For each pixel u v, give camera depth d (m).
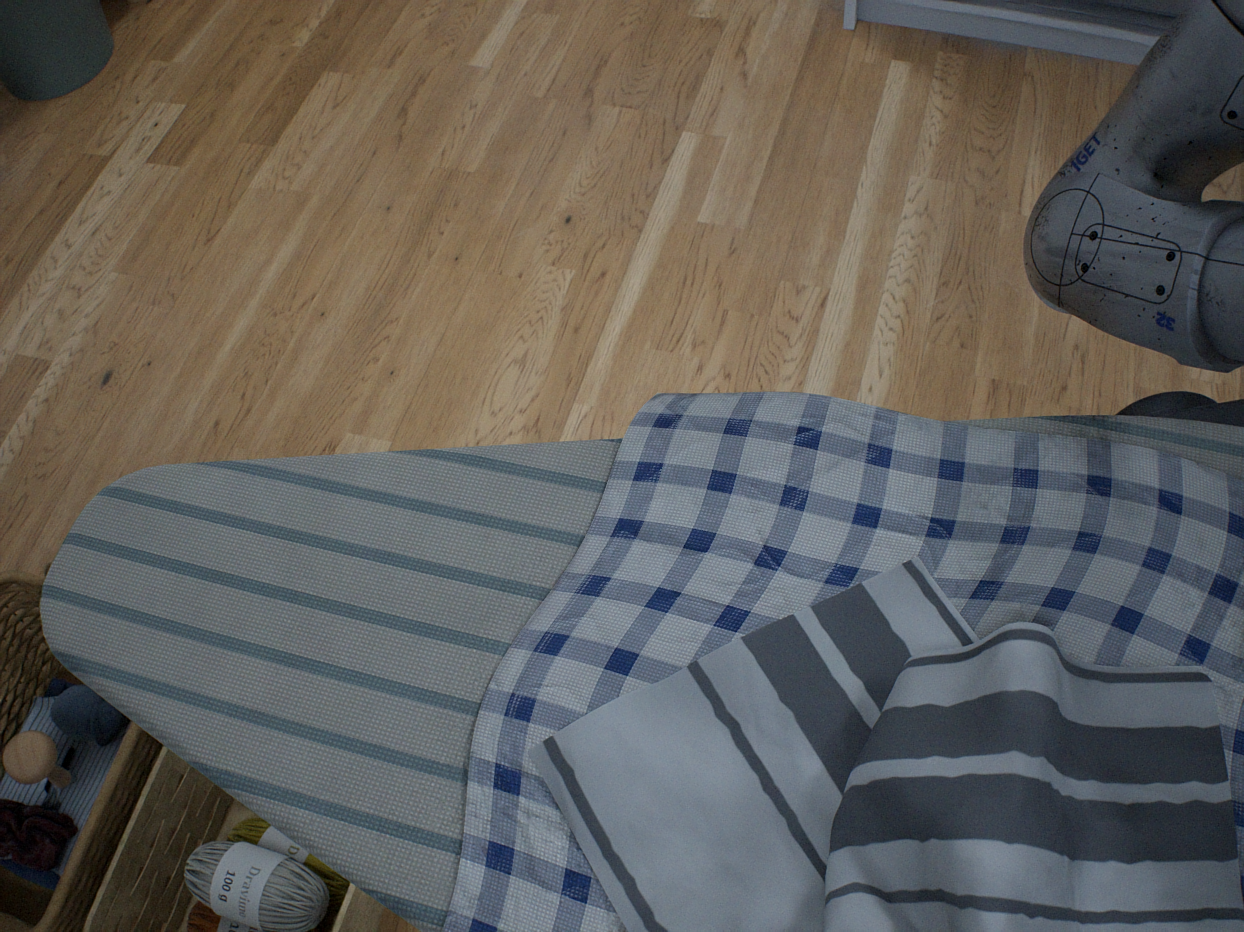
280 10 2.148
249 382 1.692
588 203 1.822
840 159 1.836
